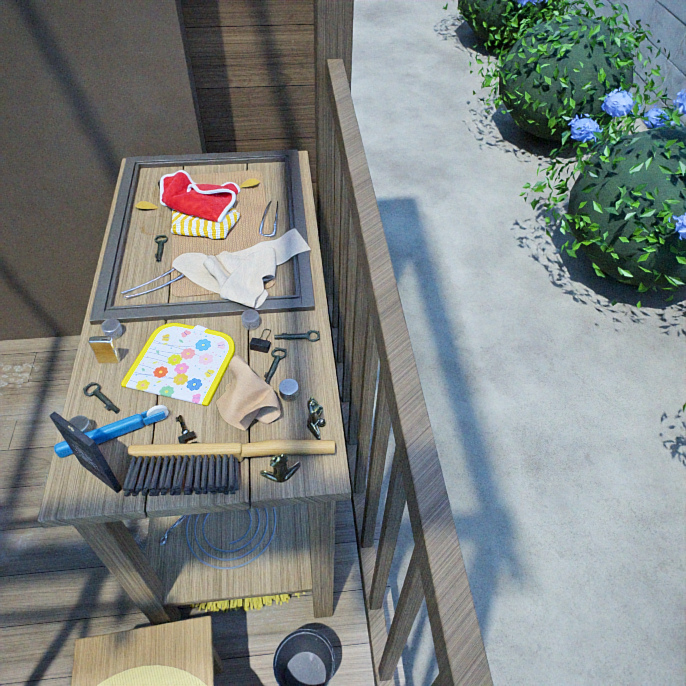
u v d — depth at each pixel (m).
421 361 2.482
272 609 1.407
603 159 2.335
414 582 0.726
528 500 2.083
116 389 0.963
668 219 2.206
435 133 3.659
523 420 2.300
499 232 3.044
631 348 2.549
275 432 0.915
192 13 1.381
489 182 3.330
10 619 1.383
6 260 1.687
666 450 2.224
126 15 1.237
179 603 1.227
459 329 2.603
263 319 1.068
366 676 1.319
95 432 0.881
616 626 1.817
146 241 1.202
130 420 0.894
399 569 1.919
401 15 4.833
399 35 4.581
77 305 1.849
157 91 1.365
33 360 1.882
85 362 0.998
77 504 0.833
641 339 2.583
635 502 2.085
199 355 1.002
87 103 1.369
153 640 1.140
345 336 1.397
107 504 0.834
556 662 1.750
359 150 1.072
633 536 2.004
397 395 0.721
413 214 3.129
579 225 2.554
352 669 1.328
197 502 0.838
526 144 3.594
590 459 2.193
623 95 2.424
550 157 3.506
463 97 3.960
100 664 1.112
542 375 2.445
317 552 1.080
